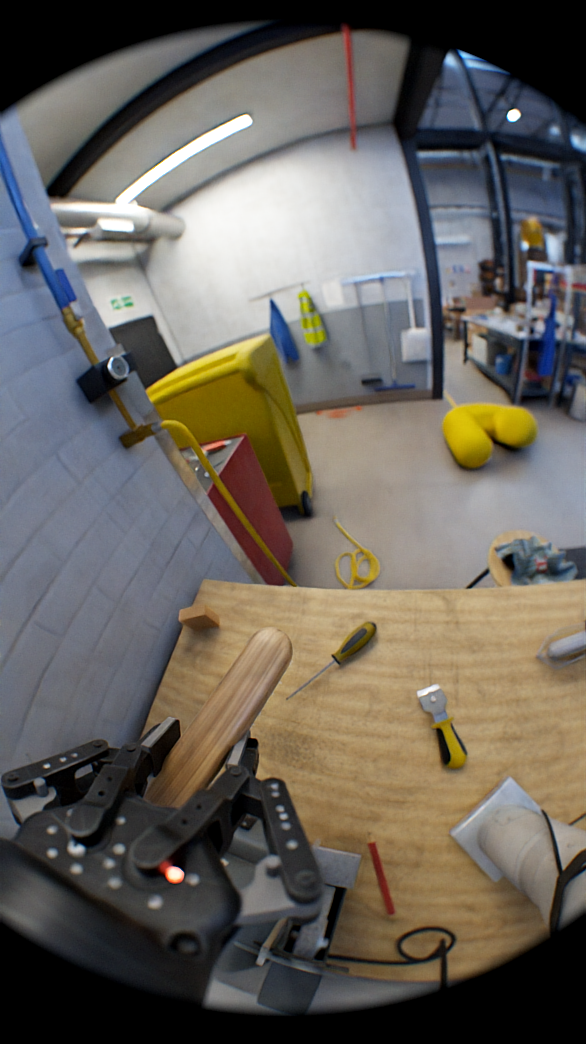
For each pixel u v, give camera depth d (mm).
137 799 56
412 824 196
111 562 456
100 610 417
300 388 3228
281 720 378
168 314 2662
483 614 391
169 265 2141
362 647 418
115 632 443
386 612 468
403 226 1476
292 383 3196
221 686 128
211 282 2306
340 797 260
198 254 2036
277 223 1705
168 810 55
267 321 2618
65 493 364
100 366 345
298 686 417
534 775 169
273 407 1446
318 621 500
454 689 325
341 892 118
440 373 2561
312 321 2487
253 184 1366
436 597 452
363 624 440
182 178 1147
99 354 399
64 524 361
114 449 466
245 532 1089
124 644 459
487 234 8336
